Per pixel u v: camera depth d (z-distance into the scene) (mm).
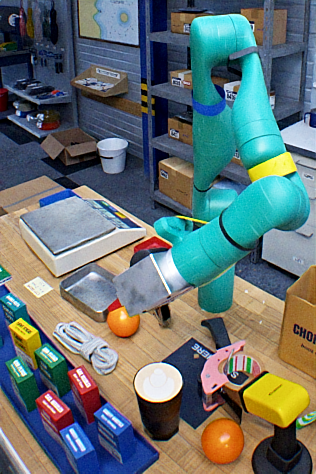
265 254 2410
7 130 4730
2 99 5019
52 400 625
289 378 786
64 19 4280
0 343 827
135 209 3150
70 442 550
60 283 1017
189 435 661
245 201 548
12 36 5526
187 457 617
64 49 4390
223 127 788
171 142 2977
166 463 604
